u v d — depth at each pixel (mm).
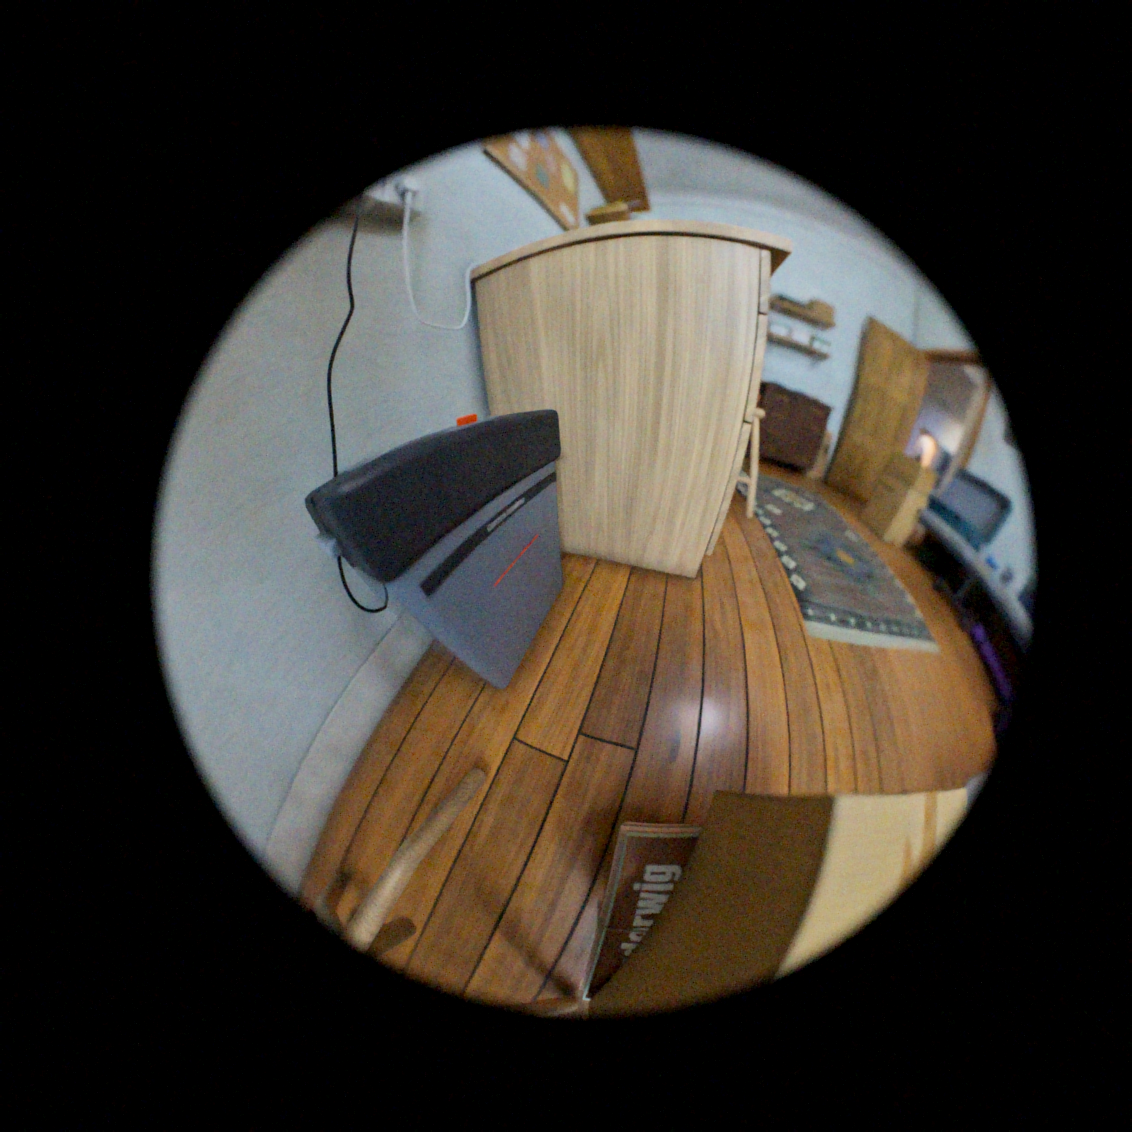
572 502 517
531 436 250
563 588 534
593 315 231
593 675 375
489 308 233
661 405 317
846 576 529
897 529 652
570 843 170
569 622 461
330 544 102
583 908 91
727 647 399
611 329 244
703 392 277
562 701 339
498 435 196
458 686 345
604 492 474
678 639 423
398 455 109
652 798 218
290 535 122
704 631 435
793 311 709
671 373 273
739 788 205
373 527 103
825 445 1478
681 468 384
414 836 89
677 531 479
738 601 488
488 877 113
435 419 301
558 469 468
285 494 104
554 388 344
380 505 104
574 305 222
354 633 234
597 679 372
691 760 254
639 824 140
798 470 1852
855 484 1403
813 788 160
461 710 312
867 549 674
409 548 135
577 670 382
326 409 118
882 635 329
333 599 197
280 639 109
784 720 269
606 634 439
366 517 96
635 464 410
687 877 69
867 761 142
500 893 96
